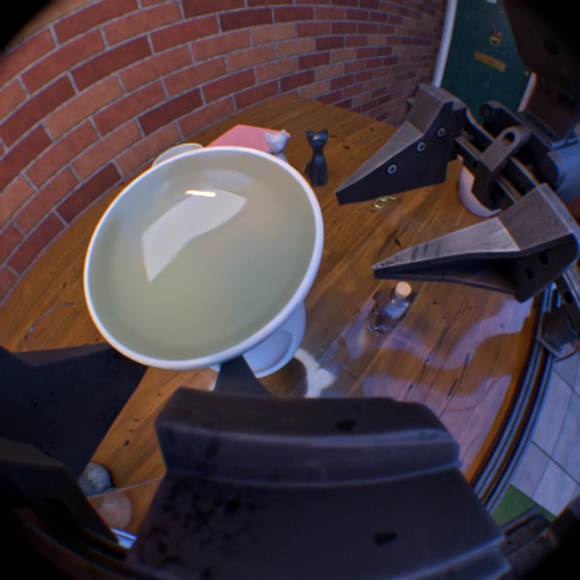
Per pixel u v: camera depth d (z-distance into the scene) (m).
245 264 0.094
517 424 0.218
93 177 0.528
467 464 0.222
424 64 1.406
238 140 0.558
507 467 0.195
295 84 0.836
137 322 0.078
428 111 0.096
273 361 0.173
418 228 0.404
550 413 0.787
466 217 0.416
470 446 0.233
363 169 0.115
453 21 1.075
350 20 0.717
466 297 0.336
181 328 0.081
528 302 0.321
